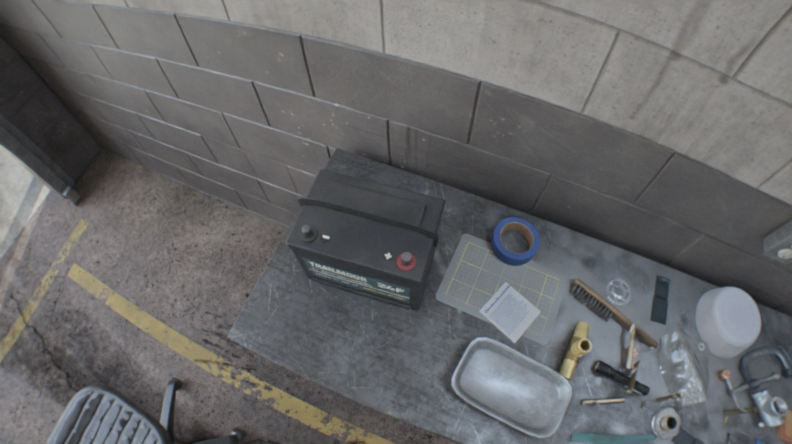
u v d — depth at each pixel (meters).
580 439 0.752
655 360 0.826
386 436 1.541
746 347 0.771
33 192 2.125
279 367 1.672
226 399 1.602
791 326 0.838
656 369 0.816
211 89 1.162
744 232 0.747
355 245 0.755
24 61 1.568
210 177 1.829
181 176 2.009
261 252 1.924
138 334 1.725
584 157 0.807
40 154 1.823
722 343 0.788
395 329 0.880
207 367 1.664
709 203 0.738
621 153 0.751
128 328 1.737
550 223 0.995
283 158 1.363
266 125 1.220
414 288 0.766
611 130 0.716
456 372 0.798
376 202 0.785
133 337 1.717
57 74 1.558
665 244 0.916
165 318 1.766
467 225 0.995
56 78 1.603
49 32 1.233
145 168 2.176
